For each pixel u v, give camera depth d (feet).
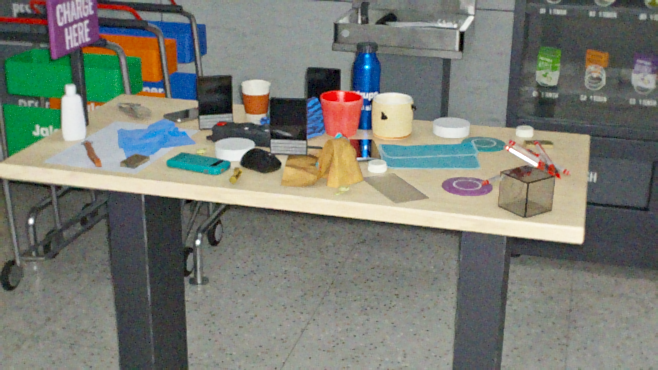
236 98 15.606
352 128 7.832
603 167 12.067
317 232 13.786
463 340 7.407
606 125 11.834
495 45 14.192
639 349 10.822
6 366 10.370
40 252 13.074
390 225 14.046
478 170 7.151
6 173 7.210
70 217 14.218
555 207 6.484
